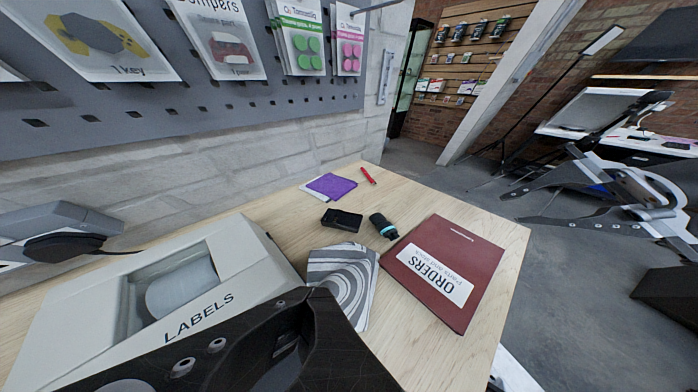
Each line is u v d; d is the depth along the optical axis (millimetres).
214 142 284
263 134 330
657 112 1345
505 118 2014
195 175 299
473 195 1680
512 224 369
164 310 161
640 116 1407
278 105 301
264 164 379
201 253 227
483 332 213
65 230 211
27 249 186
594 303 892
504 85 1349
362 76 378
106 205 248
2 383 173
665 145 1144
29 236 195
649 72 1232
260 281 166
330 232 343
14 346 196
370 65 386
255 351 54
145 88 200
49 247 194
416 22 1754
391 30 361
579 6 1239
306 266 282
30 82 155
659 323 823
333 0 252
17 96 150
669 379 670
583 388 647
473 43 1792
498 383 393
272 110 300
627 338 774
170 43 184
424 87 2277
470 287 245
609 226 152
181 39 186
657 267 1068
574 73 1496
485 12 1609
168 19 173
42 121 172
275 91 283
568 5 1017
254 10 207
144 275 194
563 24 1287
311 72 272
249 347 52
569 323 818
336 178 495
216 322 138
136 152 230
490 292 253
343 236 335
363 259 260
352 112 449
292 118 335
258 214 383
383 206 413
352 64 320
